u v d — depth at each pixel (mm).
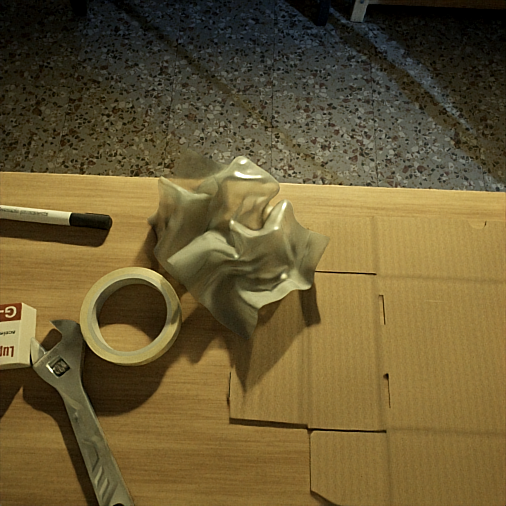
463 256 509
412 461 437
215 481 431
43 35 1564
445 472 434
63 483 427
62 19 1589
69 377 448
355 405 453
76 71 1516
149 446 440
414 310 487
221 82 1512
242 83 1513
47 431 442
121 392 456
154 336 475
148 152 1418
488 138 1460
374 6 1638
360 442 442
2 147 1413
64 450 437
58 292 489
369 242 512
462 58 1567
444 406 455
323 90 1510
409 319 484
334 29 1598
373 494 427
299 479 433
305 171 1406
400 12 1631
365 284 496
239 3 1630
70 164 1398
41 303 484
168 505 423
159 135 1439
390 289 494
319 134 1452
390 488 429
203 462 436
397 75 1537
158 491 427
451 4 1537
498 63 1562
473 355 472
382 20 1617
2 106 1464
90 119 1454
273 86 1511
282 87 1511
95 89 1493
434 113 1488
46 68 1517
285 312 483
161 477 431
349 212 527
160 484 429
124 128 1445
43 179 534
